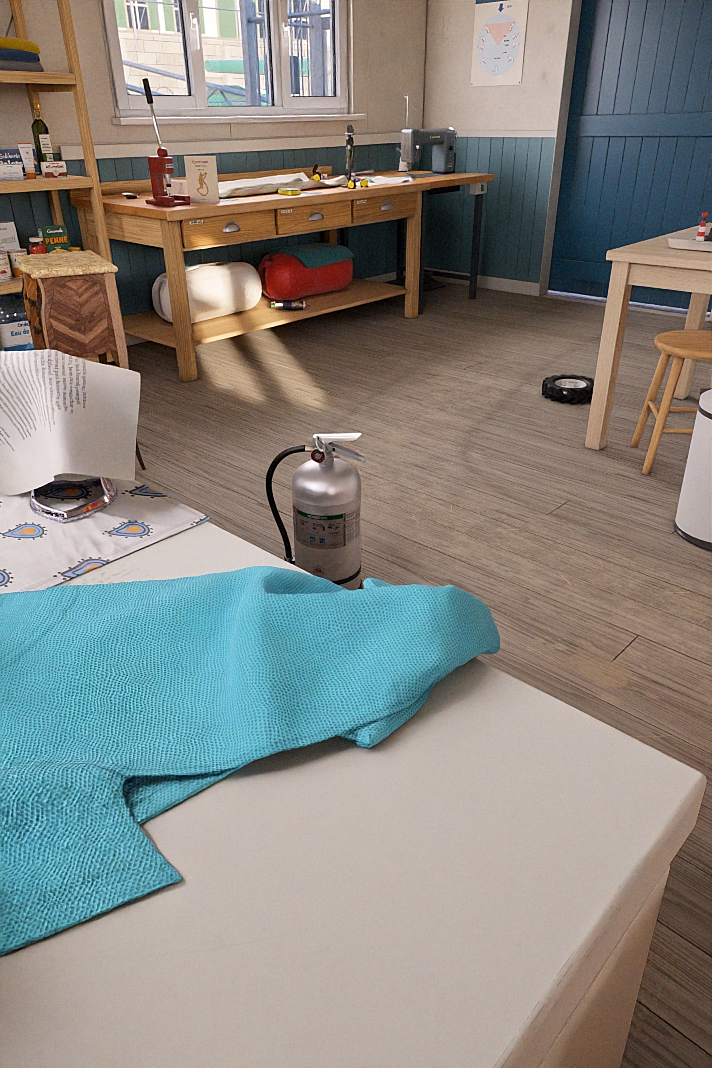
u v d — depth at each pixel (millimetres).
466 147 5535
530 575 2242
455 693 423
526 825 345
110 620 461
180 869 328
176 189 3855
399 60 5350
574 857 331
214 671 434
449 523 2531
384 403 3581
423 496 2711
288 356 4292
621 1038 420
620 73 4838
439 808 354
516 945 297
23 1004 281
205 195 3736
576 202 5295
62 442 560
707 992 1195
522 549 2376
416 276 4931
